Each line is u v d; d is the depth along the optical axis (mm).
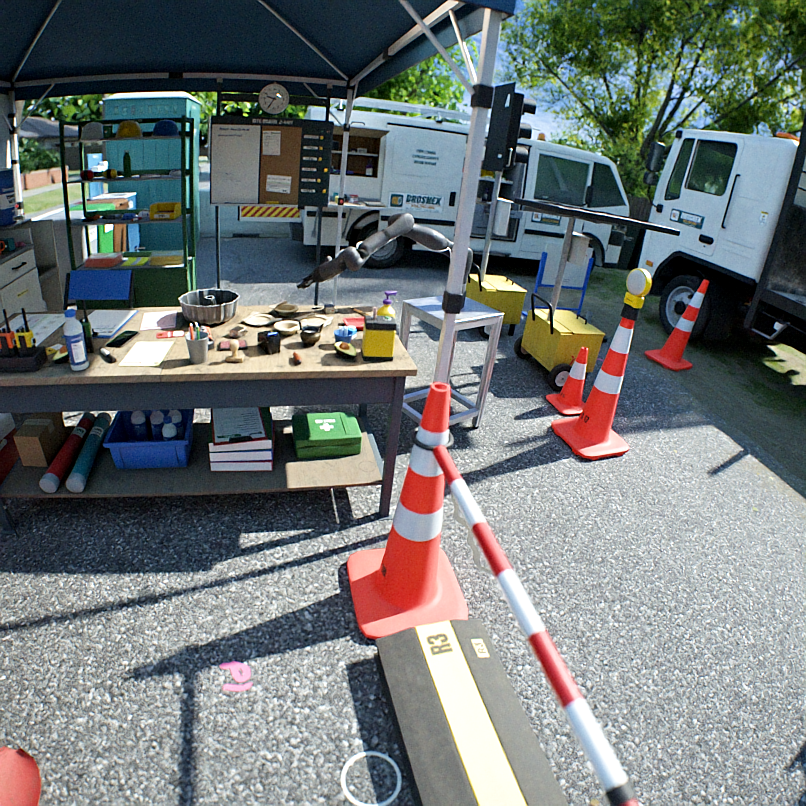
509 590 871
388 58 2300
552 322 3269
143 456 1797
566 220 6359
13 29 2076
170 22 2552
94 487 1675
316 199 3893
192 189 3560
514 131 3499
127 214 3338
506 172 6327
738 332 4867
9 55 2372
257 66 3257
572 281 4802
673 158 4634
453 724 1126
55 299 3189
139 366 1473
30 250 2601
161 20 2514
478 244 6224
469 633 1425
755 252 3755
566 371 3324
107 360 1484
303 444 2014
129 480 1750
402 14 1825
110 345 1575
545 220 6282
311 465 2014
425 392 2856
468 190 1346
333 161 5563
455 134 5415
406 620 1534
